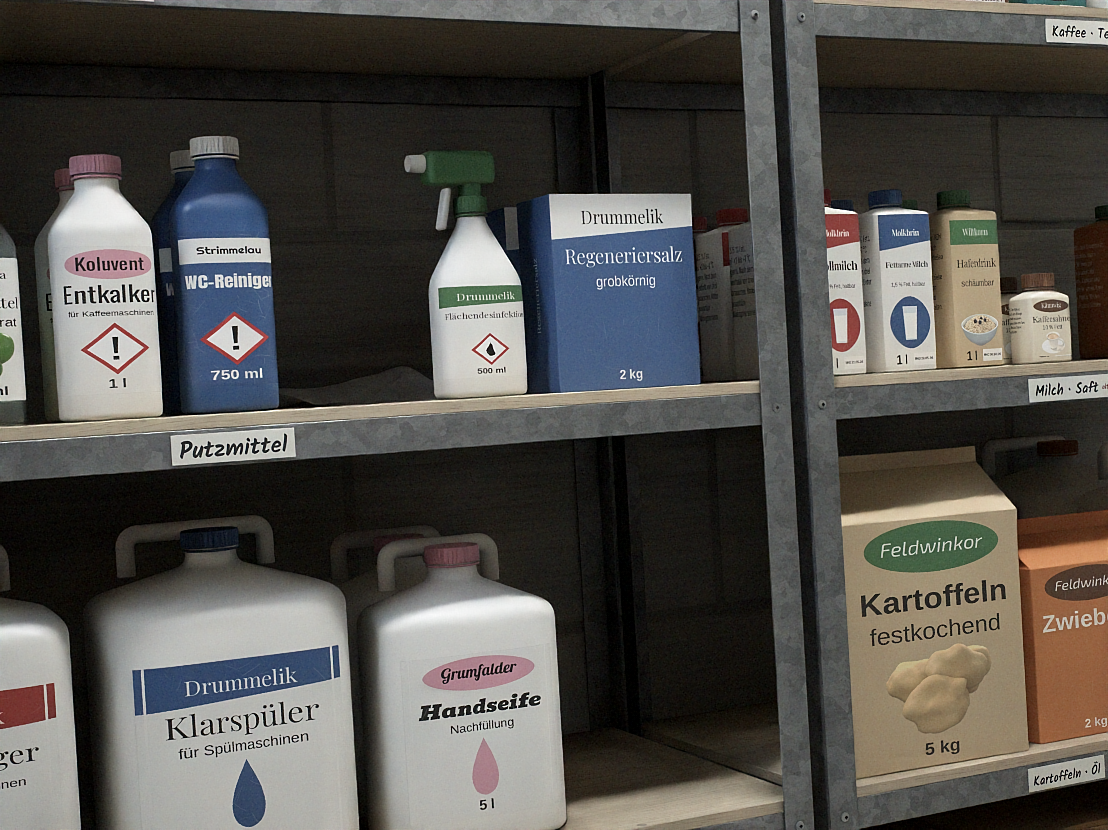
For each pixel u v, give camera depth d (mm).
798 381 1724
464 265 1629
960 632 1818
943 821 1947
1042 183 2427
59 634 1439
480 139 2047
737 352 1916
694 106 2153
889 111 2286
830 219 1792
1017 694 1847
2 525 1803
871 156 2298
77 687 1837
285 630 1520
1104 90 2416
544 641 1625
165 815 1476
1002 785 1822
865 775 1771
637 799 1738
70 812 1441
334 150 1967
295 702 1523
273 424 1475
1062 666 1893
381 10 1520
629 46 1891
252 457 1464
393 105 1999
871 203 1871
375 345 1986
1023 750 1850
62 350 1454
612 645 2098
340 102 1956
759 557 2215
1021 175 2410
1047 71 2224
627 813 1684
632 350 1702
